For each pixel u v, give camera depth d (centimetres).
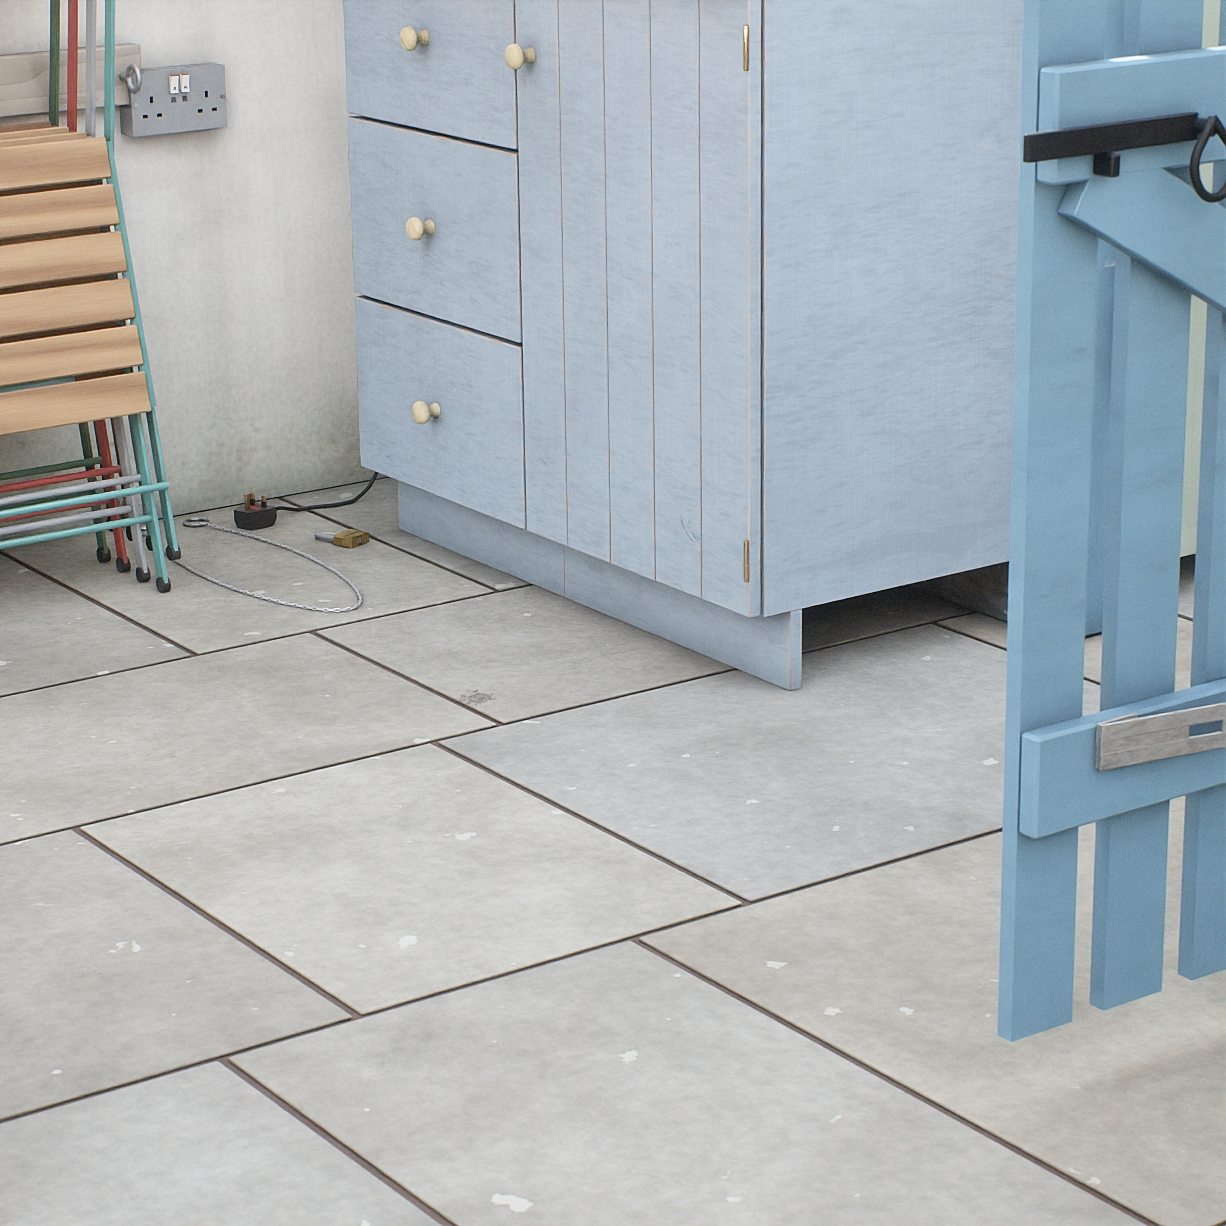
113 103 408.1
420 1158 260.7
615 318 380.0
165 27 434.2
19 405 401.2
